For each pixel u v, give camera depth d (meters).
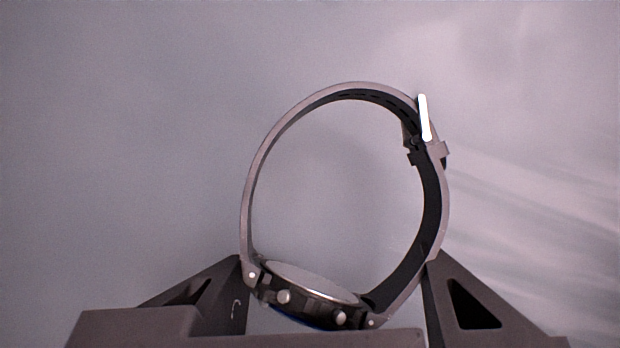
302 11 0.211
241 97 0.217
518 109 0.205
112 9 0.219
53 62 0.225
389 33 0.208
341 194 0.217
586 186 0.205
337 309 0.123
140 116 0.223
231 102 0.218
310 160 0.217
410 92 0.209
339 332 0.093
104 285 0.233
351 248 0.219
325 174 0.217
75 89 0.225
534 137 0.206
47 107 0.227
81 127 0.226
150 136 0.223
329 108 0.214
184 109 0.220
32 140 0.230
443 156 0.137
